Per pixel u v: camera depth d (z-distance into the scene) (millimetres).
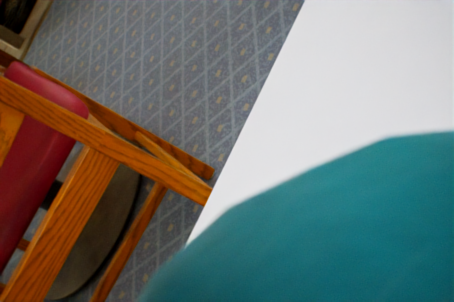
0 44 3548
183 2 2552
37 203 1573
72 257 2361
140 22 2704
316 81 377
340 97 361
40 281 1569
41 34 3265
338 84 366
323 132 360
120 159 1560
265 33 2174
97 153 1555
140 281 2135
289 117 381
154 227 2186
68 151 1576
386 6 363
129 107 2534
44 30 3259
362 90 353
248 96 2117
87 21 3003
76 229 1573
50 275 1574
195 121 2245
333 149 352
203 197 1625
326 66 376
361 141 341
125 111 2542
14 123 1459
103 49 2820
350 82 360
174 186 1602
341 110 358
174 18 2553
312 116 370
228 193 391
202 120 2223
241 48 2226
